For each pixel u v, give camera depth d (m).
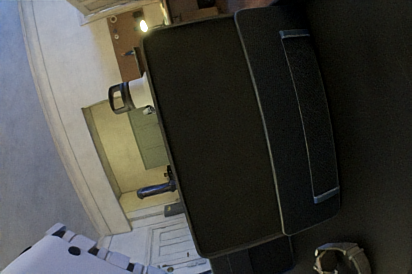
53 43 2.795
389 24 0.096
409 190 0.112
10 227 1.723
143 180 5.722
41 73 2.872
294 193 0.199
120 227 3.923
